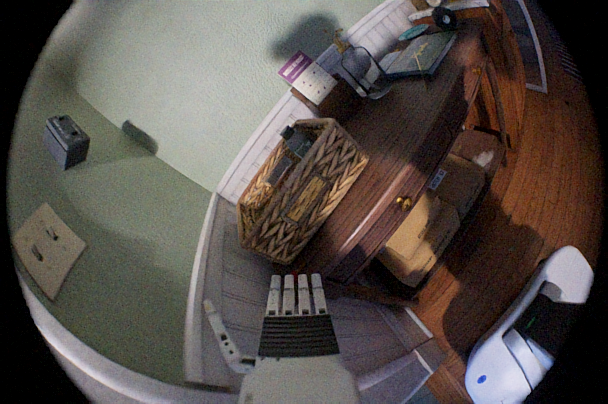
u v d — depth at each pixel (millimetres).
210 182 561
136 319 121
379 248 371
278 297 221
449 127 317
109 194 217
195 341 149
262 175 495
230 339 143
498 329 205
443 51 289
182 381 96
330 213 350
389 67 436
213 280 272
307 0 409
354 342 355
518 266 390
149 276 188
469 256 634
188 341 144
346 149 317
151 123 422
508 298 363
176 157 493
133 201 266
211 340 171
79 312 54
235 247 422
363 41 527
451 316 549
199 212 429
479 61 282
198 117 475
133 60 308
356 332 401
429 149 313
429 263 586
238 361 115
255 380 66
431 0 330
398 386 226
